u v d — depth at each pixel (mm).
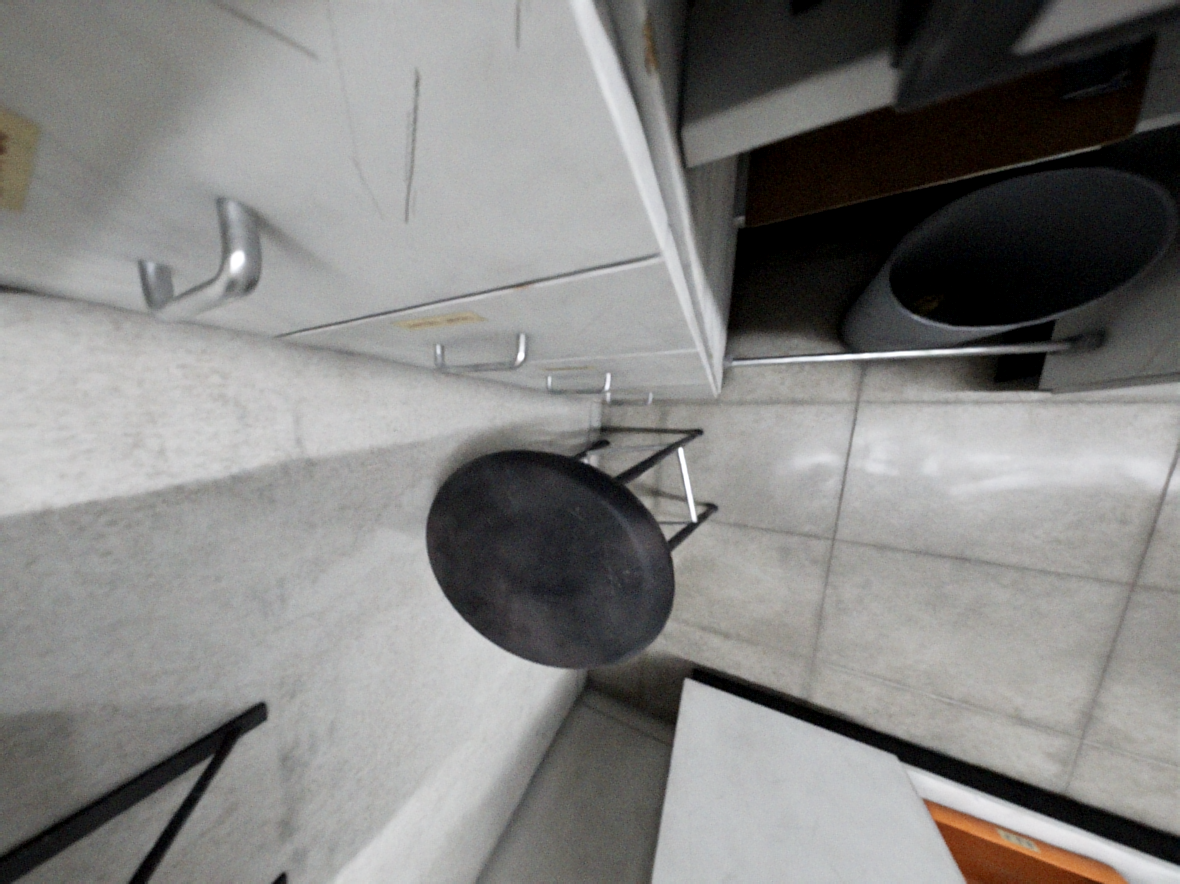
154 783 233
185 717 247
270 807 305
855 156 351
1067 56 55
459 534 333
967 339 483
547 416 697
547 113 65
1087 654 587
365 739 386
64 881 206
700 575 893
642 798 788
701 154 97
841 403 708
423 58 56
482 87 61
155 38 54
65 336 187
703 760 641
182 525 236
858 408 696
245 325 229
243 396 258
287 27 52
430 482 434
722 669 895
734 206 411
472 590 334
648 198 91
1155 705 559
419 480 417
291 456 291
